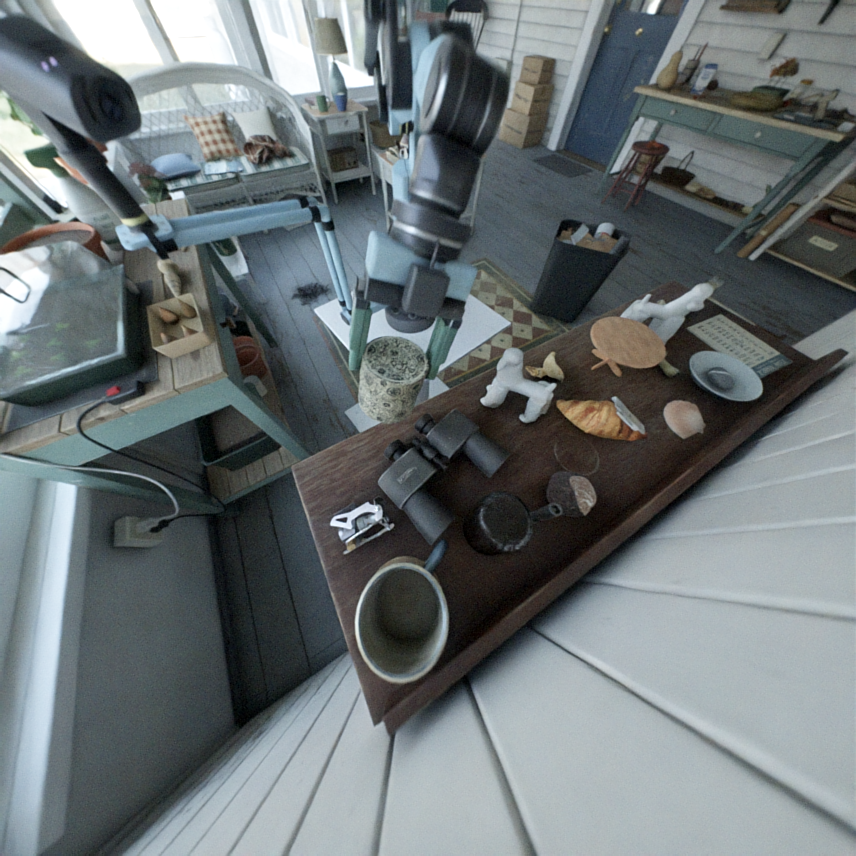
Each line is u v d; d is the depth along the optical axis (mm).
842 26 1744
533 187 2963
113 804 516
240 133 2392
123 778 545
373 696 276
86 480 651
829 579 143
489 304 1925
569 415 434
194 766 665
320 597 1028
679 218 2597
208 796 427
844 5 1717
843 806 80
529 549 346
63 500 638
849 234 1821
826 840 76
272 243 2353
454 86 160
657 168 2779
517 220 2573
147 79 1901
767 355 515
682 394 472
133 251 853
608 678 173
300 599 1024
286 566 1081
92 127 236
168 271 747
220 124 2119
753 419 396
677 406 451
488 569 334
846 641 115
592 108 3144
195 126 2073
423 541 351
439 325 291
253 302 1937
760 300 1954
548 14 3023
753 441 403
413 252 214
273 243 2353
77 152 274
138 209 330
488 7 3531
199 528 1070
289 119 2476
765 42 1993
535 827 121
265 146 2106
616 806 111
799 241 2014
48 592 544
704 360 494
